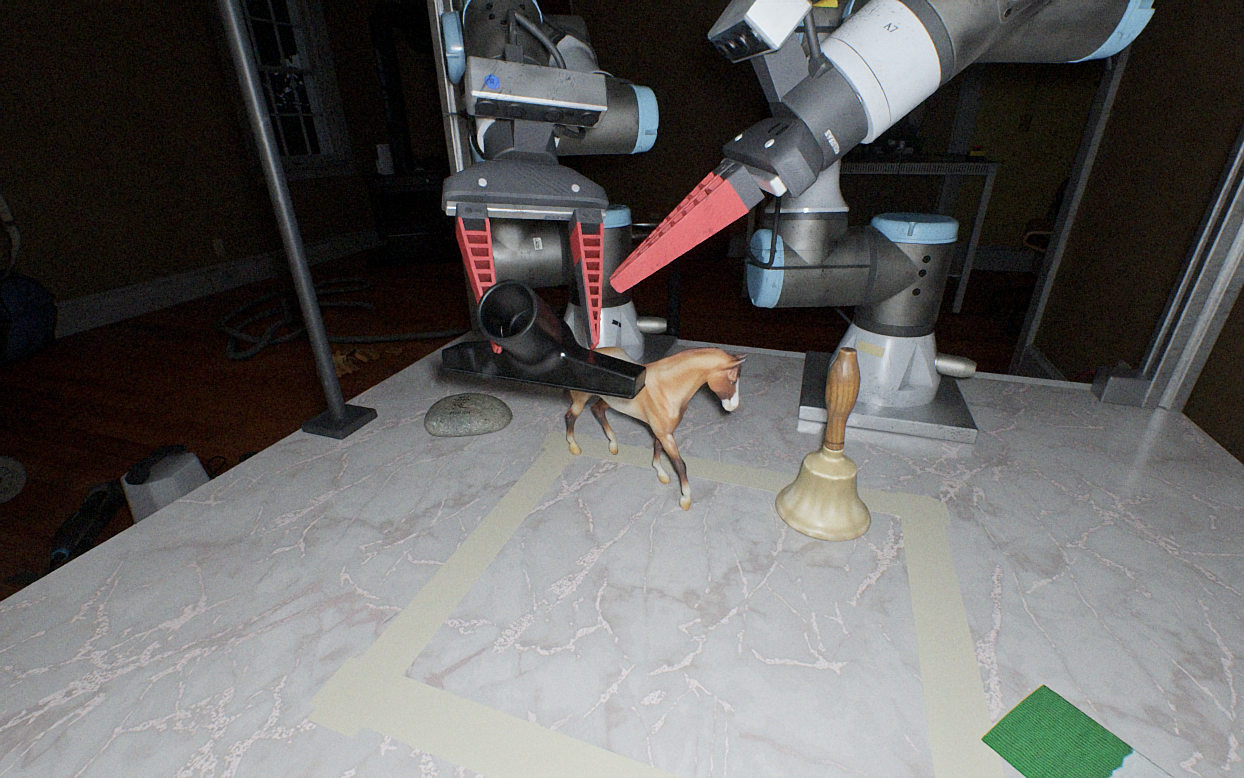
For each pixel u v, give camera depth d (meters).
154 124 3.425
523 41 0.415
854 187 4.176
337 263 4.691
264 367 2.662
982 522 0.485
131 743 0.322
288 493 0.541
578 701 0.341
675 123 4.391
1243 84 1.316
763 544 0.465
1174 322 0.629
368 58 4.952
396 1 4.694
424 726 0.328
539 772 0.304
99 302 3.251
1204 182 1.404
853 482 0.468
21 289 2.743
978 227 2.960
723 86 4.176
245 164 4.004
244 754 0.316
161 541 0.481
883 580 0.426
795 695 0.342
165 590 0.429
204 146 3.721
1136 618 0.390
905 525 0.483
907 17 0.284
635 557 0.453
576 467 0.574
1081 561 0.441
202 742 0.322
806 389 0.690
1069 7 0.352
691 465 0.573
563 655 0.371
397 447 0.616
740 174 0.318
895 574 0.432
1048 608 0.399
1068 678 0.349
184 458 1.426
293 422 2.157
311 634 0.390
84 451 1.987
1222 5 1.423
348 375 2.559
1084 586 0.417
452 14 0.627
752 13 0.264
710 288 3.790
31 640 0.389
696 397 0.715
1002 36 0.299
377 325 3.200
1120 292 1.708
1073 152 3.680
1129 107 1.793
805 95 0.304
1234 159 0.572
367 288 3.902
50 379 2.576
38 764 0.312
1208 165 1.398
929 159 3.127
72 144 3.061
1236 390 1.220
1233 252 0.588
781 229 0.593
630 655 0.370
